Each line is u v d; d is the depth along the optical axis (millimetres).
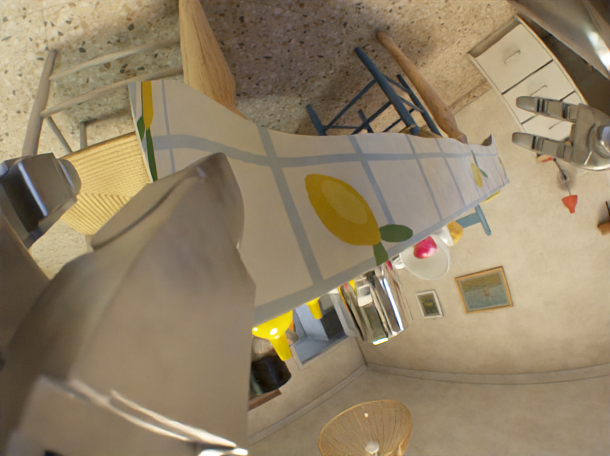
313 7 568
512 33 704
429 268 437
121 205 466
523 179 1338
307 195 181
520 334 1494
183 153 134
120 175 371
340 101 1176
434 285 2221
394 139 263
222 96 248
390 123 1647
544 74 670
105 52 408
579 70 705
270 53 715
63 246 1218
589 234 956
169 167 128
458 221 1074
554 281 1228
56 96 411
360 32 728
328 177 200
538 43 618
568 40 80
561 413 780
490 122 1429
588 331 944
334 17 630
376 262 196
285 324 234
